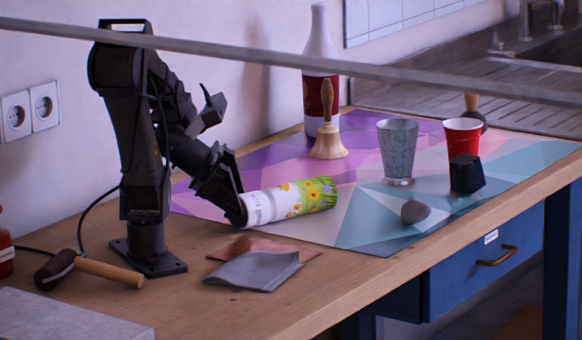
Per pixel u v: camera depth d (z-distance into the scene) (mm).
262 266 2569
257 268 2563
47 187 2819
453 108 3537
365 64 391
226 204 2718
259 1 3260
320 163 3134
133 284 2502
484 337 4019
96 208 2911
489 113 3491
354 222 2782
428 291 2727
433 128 3354
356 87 3579
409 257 2608
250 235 2740
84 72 2855
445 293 2773
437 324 4104
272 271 2549
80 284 2535
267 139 3320
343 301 2454
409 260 2605
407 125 3008
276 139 3318
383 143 2960
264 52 408
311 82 3275
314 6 3249
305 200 2796
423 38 3829
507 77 3806
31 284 2540
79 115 2861
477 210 2828
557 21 4282
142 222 2606
